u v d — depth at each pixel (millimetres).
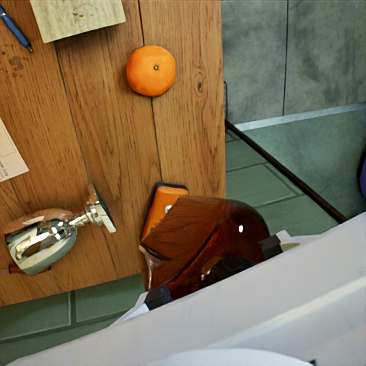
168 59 403
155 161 520
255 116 1529
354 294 68
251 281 95
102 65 422
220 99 498
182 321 92
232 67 1371
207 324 84
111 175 509
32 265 441
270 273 94
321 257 87
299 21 1344
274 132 1609
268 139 1620
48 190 490
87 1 321
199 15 424
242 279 100
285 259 98
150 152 509
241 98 1460
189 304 101
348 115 1698
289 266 92
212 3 420
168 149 516
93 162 489
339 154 1826
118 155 496
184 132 509
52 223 450
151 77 401
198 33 437
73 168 484
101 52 413
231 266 135
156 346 85
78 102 437
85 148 474
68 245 465
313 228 791
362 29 1450
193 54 450
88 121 455
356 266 74
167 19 415
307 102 1575
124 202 542
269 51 1380
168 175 540
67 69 411
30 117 427
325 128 1695
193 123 506
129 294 666
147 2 397
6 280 552
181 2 409
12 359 539
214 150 542
